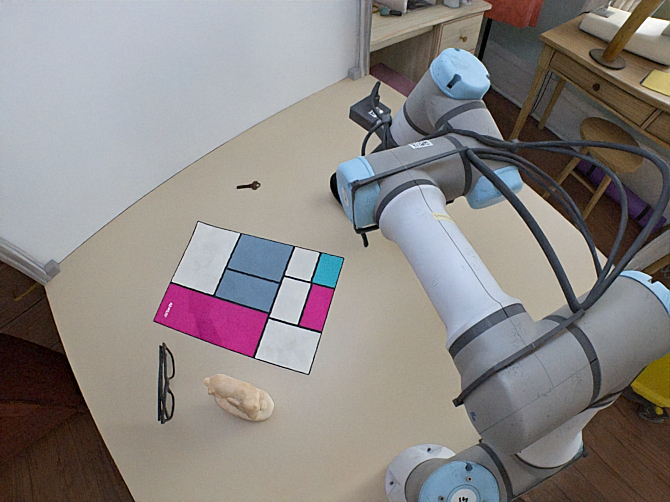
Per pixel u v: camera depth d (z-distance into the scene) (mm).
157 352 593
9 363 859
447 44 1239
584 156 263
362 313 627
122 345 597
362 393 560
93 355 584
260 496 475
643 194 1549
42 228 601
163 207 751
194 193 767
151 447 506
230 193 763
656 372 936
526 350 186
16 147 472
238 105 787
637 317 189
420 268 266
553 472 312
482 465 334
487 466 331
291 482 488
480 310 218
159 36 530
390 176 299
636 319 188
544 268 659
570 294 203
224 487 480
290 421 539
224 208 743
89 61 471
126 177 698
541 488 992
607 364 178
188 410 544
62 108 488
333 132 846
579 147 1769
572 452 295
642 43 1014
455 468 323
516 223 712
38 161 513
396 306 632
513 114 1928
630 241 1485
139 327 616
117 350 592
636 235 1501
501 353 197
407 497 388
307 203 744
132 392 554
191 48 596
